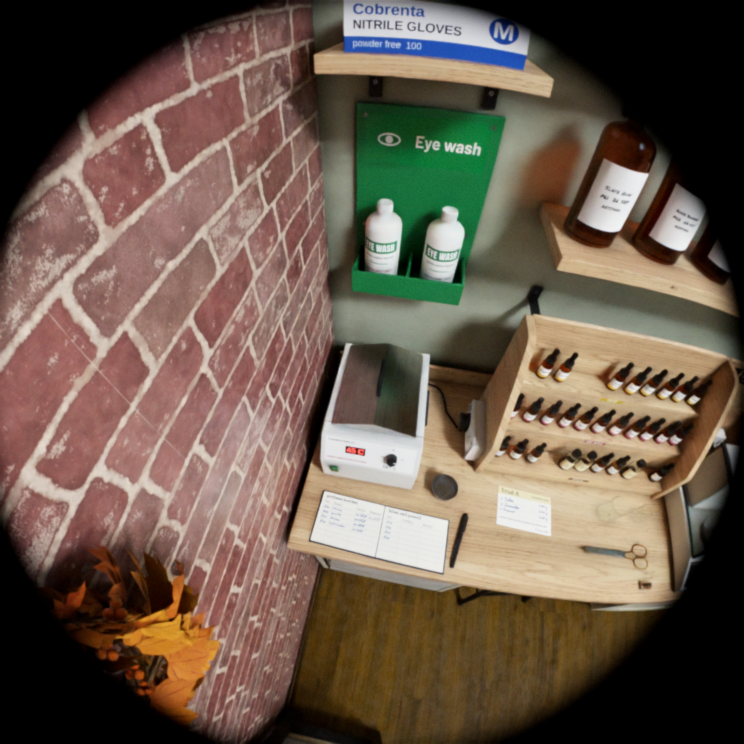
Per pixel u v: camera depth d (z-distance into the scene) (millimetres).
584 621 1403
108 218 222
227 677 576
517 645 1366
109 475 263
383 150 616
